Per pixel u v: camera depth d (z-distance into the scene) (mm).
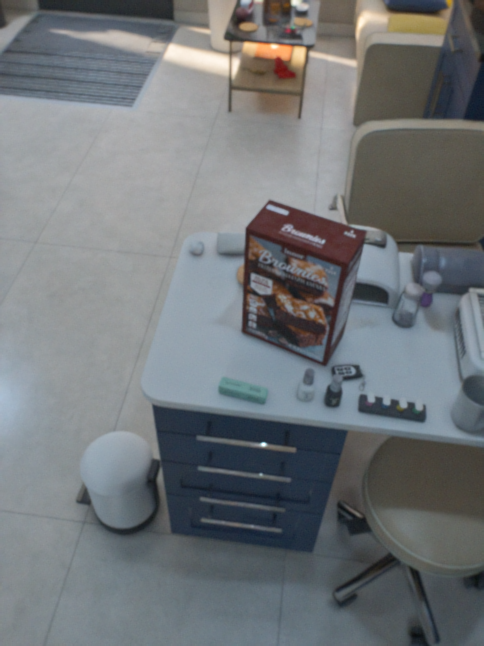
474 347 1168
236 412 1142
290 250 1045
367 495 1347
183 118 3360
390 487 1346
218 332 1268
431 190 1800
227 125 3322
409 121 1756
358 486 1865
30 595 1618
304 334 1176
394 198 1810
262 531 1596
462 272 1335
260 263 1102
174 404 1150
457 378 1203
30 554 1693
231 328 1276
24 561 1679
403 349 1251
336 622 1595
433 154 1742
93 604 1607
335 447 1230
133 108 3410
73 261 2528
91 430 1973
